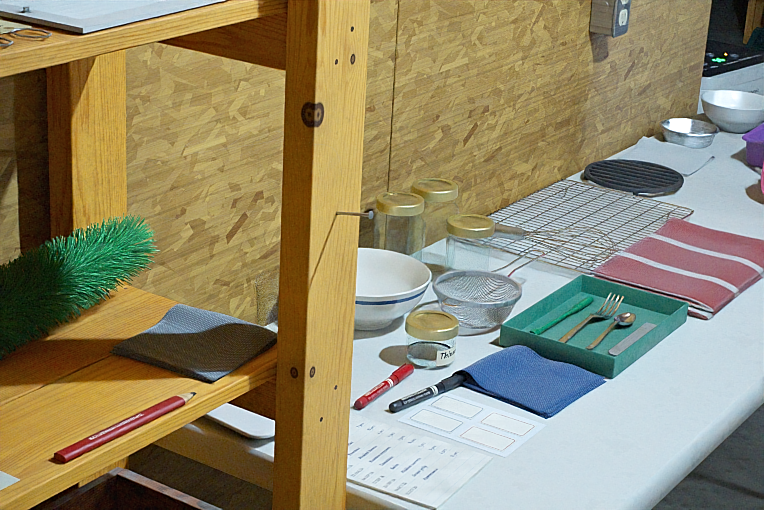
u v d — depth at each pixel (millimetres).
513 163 2632
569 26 2684
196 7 1341
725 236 2456
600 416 1885
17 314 1521
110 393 1473
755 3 7335
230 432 1795
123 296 1701
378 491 1684
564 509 1668
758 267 2359
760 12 7331
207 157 1920
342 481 1654
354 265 1567
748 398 1975
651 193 2731
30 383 1486
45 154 1680
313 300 1518
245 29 1492
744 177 2851
